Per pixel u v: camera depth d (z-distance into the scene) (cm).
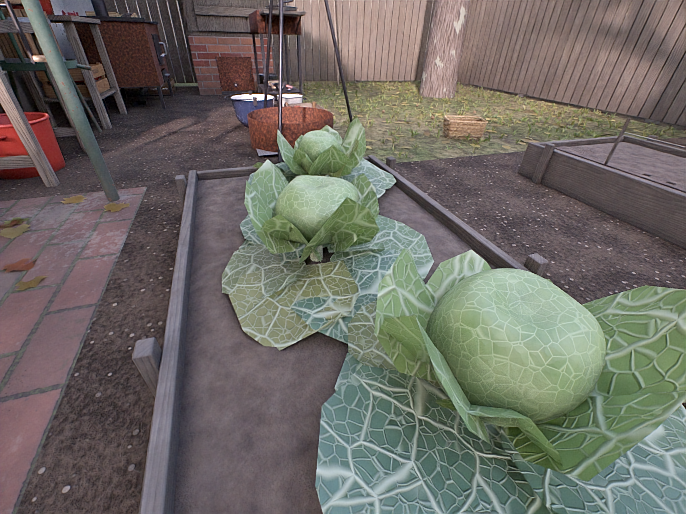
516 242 118.1
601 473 36.7
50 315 81.7
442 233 92.0
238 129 250.3
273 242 66.7
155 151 198.4
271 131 187.5
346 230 64.4
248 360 54.2
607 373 37.0
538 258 72.5
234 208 101.7
